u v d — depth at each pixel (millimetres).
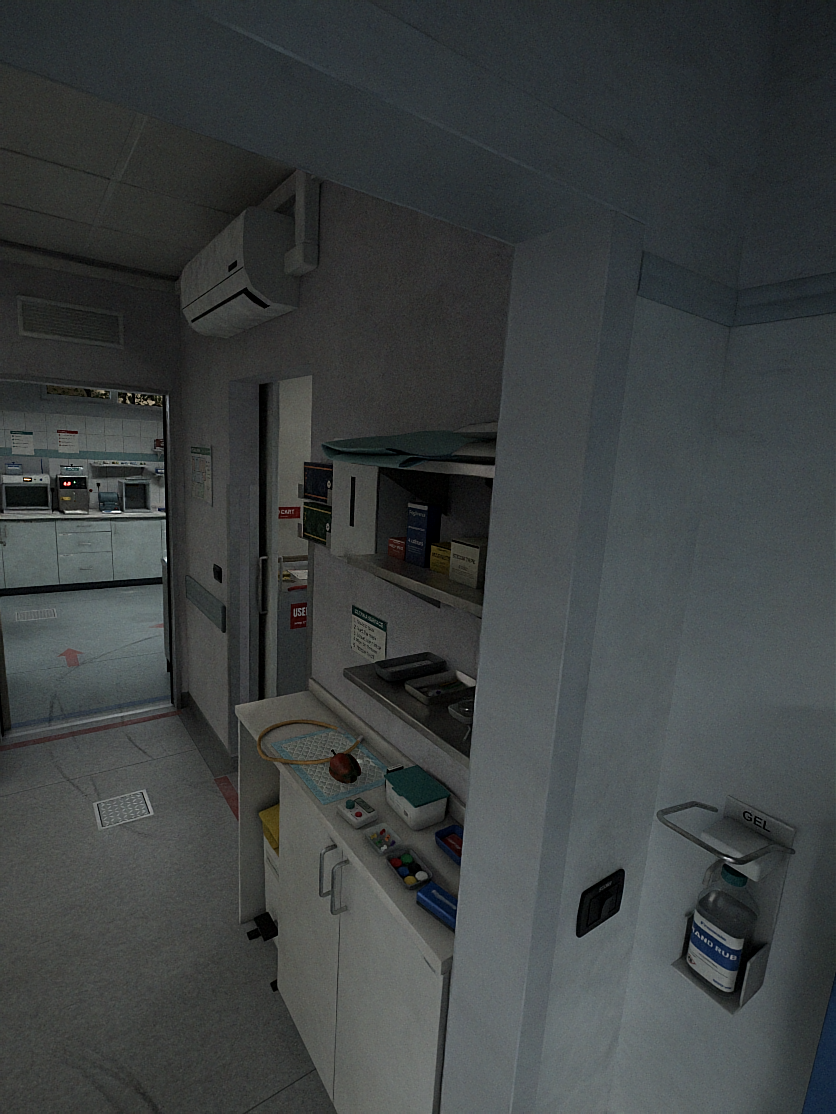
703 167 726
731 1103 909
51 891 2267
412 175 593
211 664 3342
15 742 3329
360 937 1317
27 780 2976
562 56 567
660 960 998
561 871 843
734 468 841
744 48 727
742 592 843
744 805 853
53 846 2514
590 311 676
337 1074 1479
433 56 482
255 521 2945
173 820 2730
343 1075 1448
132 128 1770
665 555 851
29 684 4098
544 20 547
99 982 1903
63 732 3471
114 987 1889
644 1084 1042
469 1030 970
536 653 784
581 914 900
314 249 1870
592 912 916
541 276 734
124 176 2088
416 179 601
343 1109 1462
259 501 3042
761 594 822
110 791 2924
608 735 858
